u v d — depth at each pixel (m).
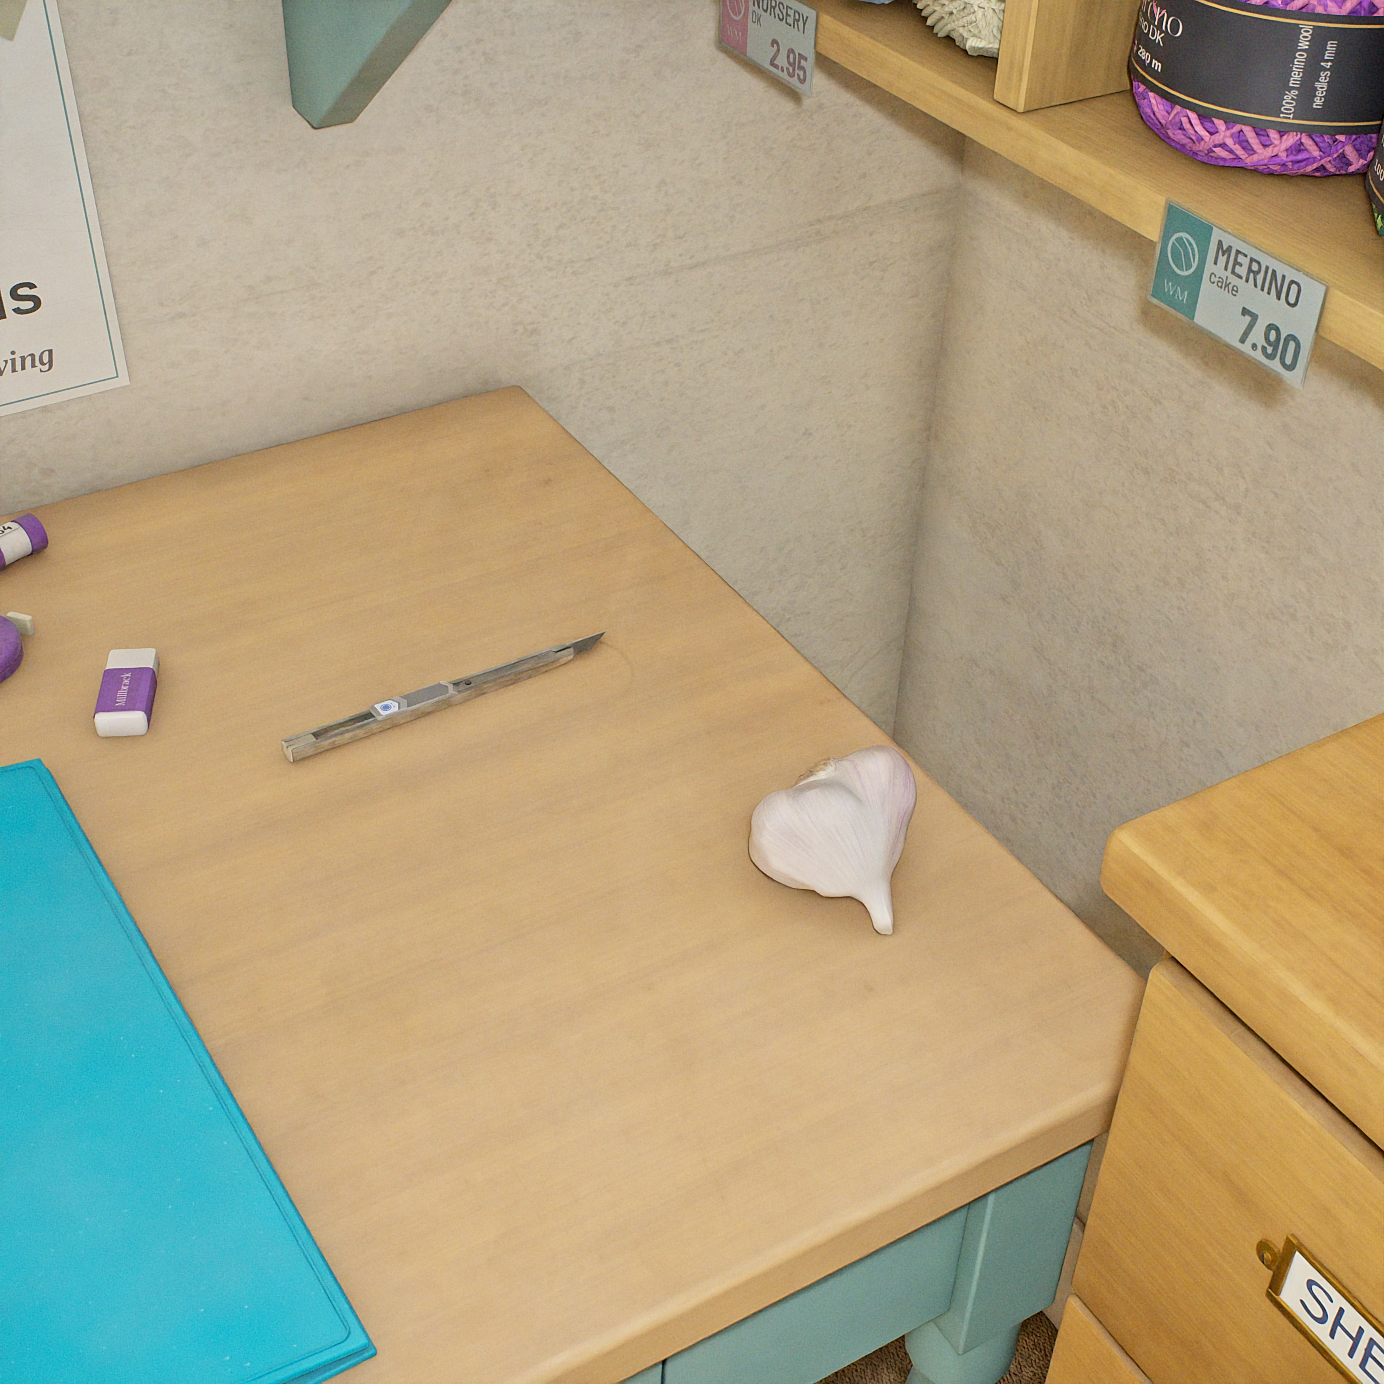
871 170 1.111
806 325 1.151
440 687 0.819
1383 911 0.464
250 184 0.915
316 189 0.935
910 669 1.369
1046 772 1.260
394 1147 0.634
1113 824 1.213
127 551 0.907
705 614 0.880
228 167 0.905
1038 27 0.715
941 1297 0.753
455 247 0.994
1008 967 0.708
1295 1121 0.460
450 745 0.800
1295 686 1.032
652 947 0.711
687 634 0.867
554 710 0.821
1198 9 0.658
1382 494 0.938
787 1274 0.614
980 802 1.342
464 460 0.981
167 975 0.692
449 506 0.946
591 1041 0.673
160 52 0.858
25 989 0.666
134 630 0.857
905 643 1.365
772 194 1.083
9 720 0.805
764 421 1.176
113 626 0.859
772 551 1.244
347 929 0.713
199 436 0.976
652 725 0.814
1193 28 0.663
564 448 0.993
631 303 1.073
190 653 0.845
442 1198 0.619
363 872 0.738
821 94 1.062
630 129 1.010
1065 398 1.127
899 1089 0.660
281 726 0.807
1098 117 0.735
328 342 0.985
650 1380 0.663
